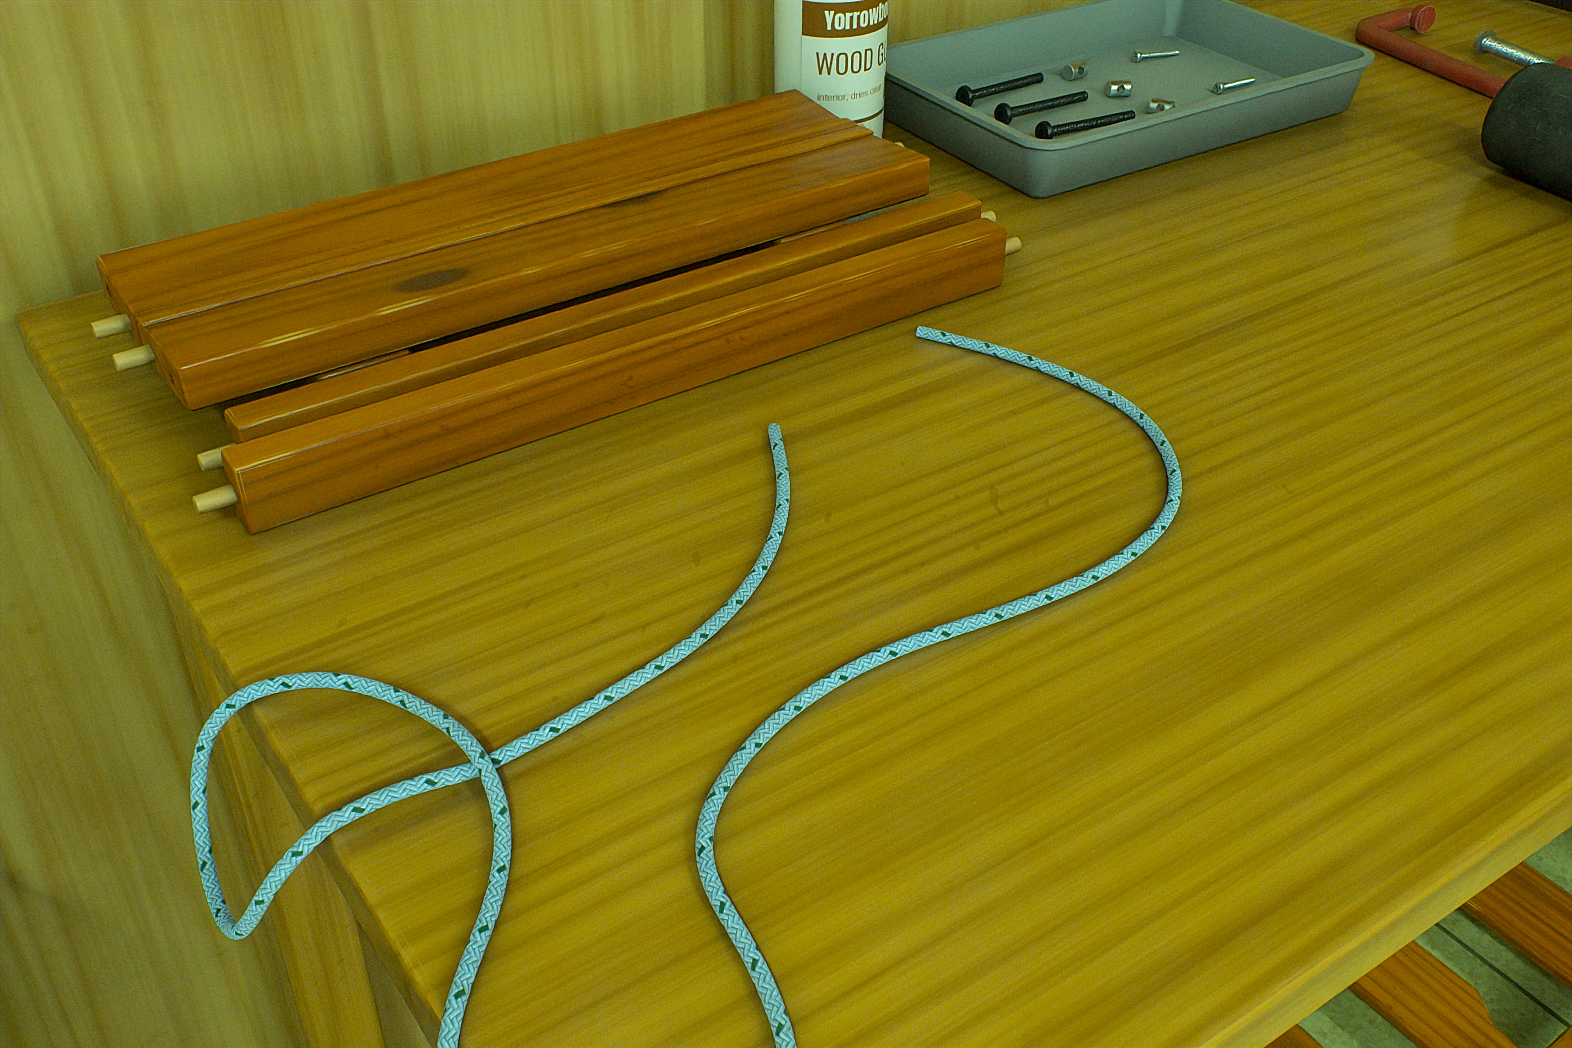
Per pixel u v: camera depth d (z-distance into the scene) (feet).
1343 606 1.717
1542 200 2.624
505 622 1.688
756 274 2.183
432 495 1.888
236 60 2.360
